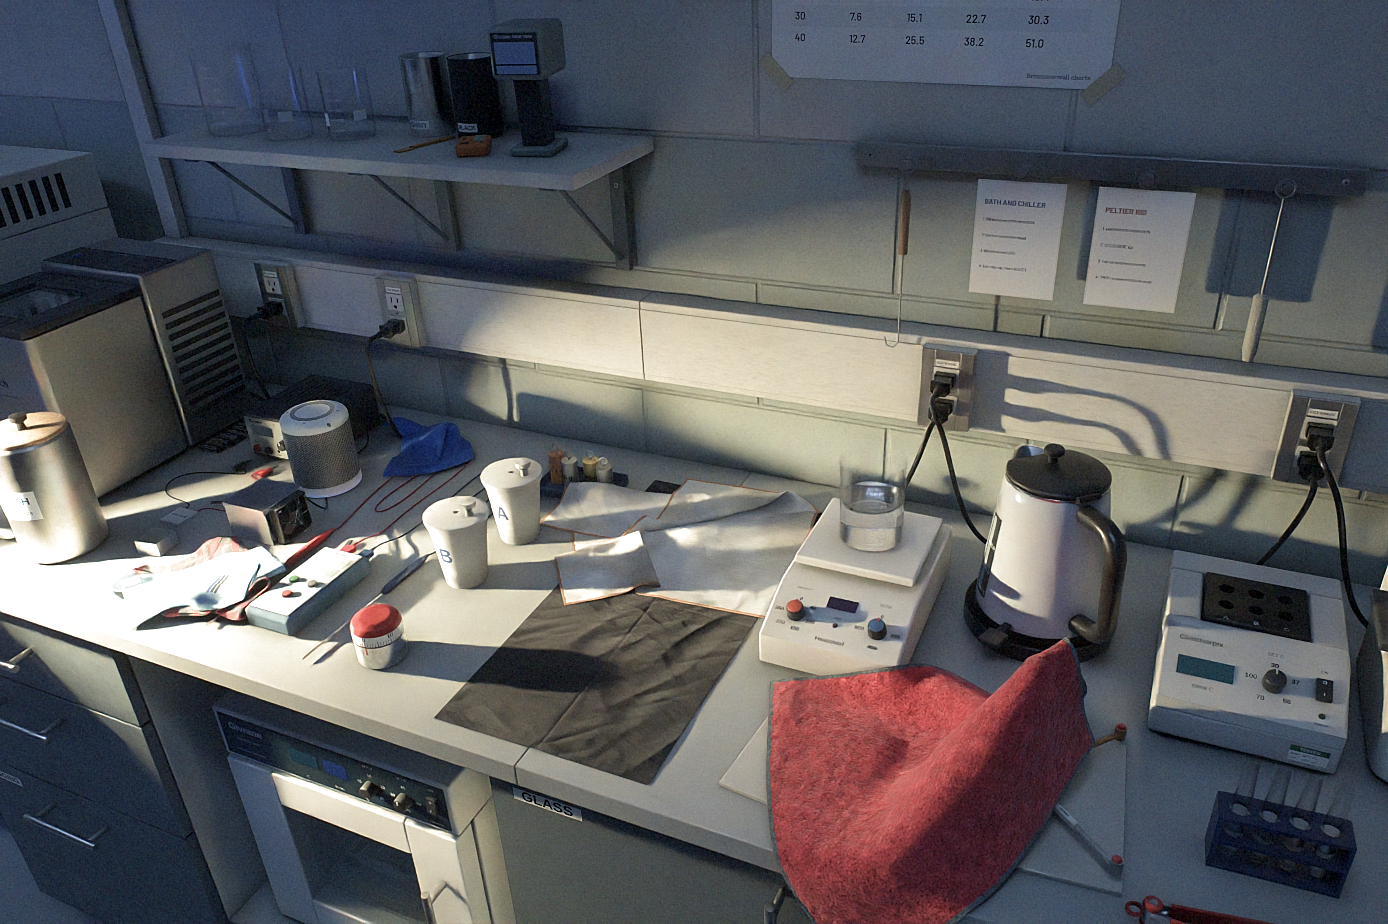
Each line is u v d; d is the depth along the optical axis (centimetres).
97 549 157.7
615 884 121.3
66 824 180.7
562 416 182.2
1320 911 95.5
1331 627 115.3
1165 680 113.1
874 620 122.4
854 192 142.5
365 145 152.8
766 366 154.9
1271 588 121.2
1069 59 124.2
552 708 123.1
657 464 173.5
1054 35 123.7
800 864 102.4
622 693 124.9
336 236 184.9
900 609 124.7
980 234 131.7
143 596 143.1
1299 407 124.7
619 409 176.3
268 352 206.1
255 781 157.1
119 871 180.4
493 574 147.7
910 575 126.3
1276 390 126.9
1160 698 112.5
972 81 129.8
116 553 156.5
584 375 176.1
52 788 176.1
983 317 143.0
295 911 171.5
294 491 158.6
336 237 185.0
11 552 157.9
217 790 168.1
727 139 146.6
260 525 155.6
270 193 186.7
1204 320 131.4
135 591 144.5
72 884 192.3
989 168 132.0
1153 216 122.5
